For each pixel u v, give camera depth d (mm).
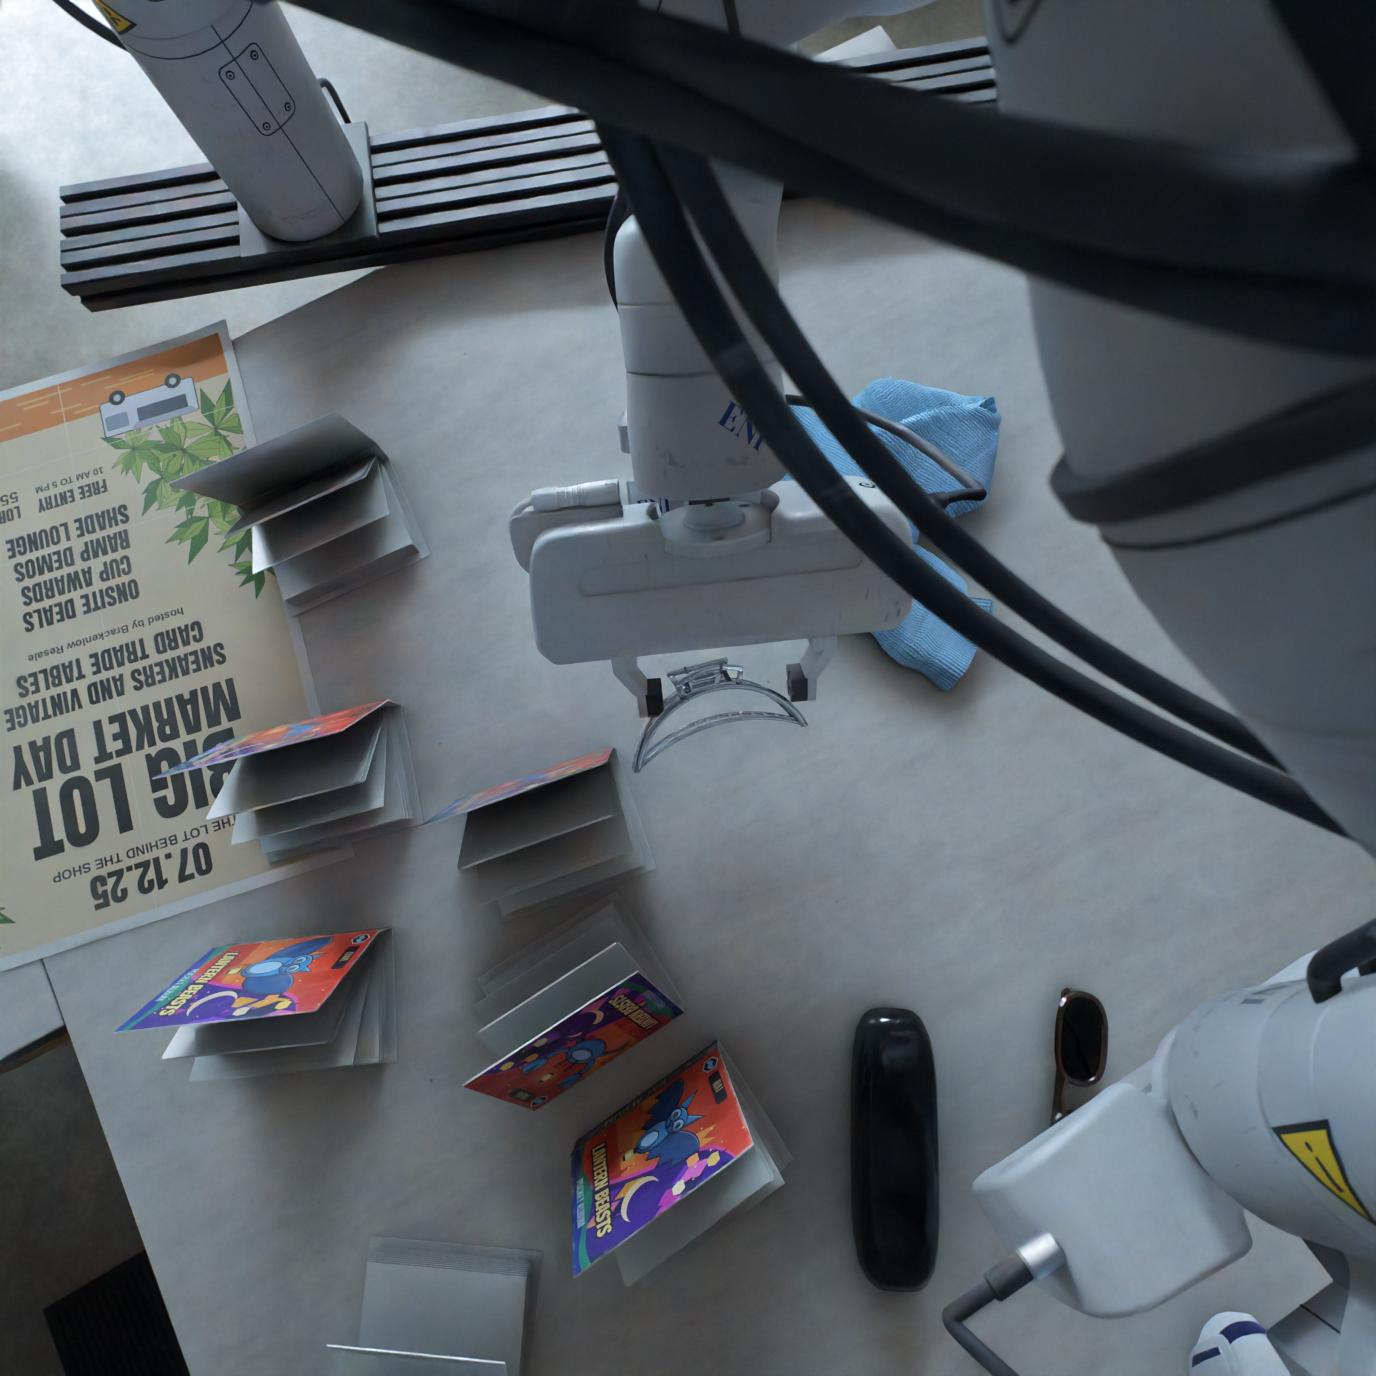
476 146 552
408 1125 465
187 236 546
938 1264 443
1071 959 471
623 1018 417
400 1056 472
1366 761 80
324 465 517
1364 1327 209
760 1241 448
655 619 373
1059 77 73
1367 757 79
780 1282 444
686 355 291
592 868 473
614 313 559
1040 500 524
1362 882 473
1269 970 466
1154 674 139
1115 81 67
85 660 523
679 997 472
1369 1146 167
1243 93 59
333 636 522
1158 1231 246
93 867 498
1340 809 93
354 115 1671
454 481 539
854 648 509
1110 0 66
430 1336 432
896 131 62
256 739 453
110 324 1596
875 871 483
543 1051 397
